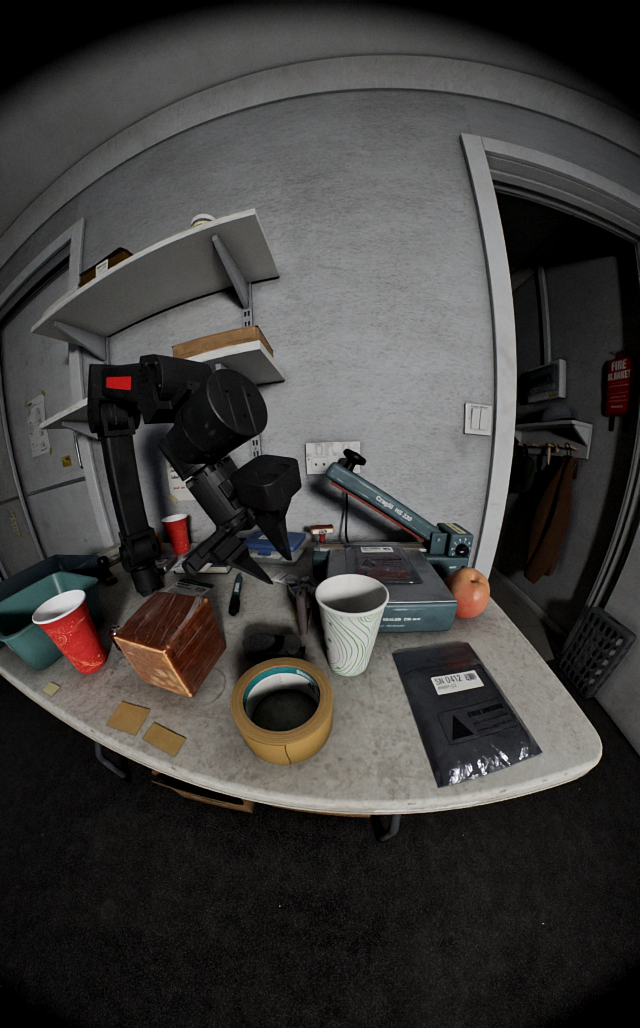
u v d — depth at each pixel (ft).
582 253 1.277
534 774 0.394
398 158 0.734
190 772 0.525
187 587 1.585
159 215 1.138
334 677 0.879
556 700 0.577
